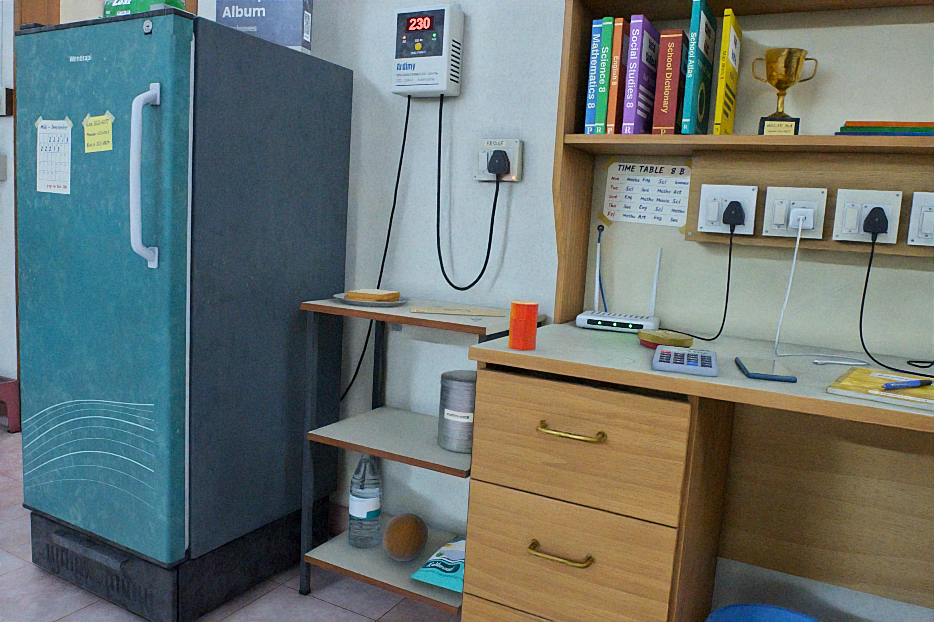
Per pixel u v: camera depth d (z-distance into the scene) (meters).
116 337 1.558
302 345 1.861
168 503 1.527
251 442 1.732
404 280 1.974
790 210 1.348
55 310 1.657
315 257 1.868
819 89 1.441
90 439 1.634
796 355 1.350
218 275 1.580
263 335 1.728
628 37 1.481
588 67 1.563
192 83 1.469
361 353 2.064
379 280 1.974
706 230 1.425
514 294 1.821
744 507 1.574
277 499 1.840
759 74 1.492
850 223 1.296
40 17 2.764
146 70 1.444
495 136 1.809
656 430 1.104
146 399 1.527
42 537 1.790
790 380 1.080
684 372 1.101
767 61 1.372
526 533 1.225
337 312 1.651
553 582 1.209
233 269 1.618
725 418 1.430
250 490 1.747
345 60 2.006
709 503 1.359
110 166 1.521
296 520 1.924
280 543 1.875
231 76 1.547
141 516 1.570
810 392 1.018
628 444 1.127
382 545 1.851
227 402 1.647
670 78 1.420
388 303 1.699
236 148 1.584
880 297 1.421
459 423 1.638
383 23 1.937
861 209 1.292
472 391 1.625
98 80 1.518
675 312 1.616
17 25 2.715
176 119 1.433
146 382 1.522
